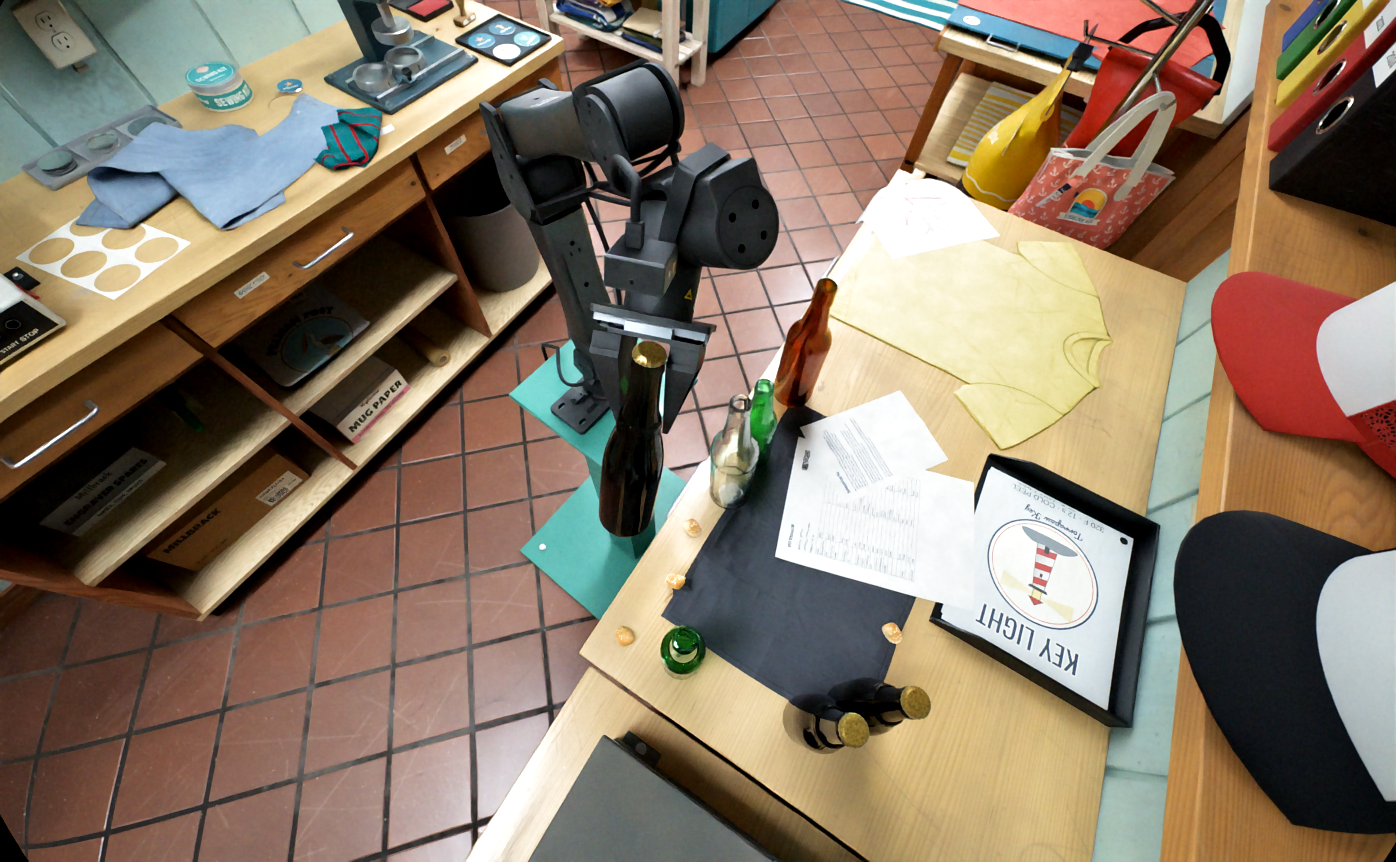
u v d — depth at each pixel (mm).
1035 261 1144
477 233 1736
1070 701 717
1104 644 762
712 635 742
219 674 1432
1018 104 1995
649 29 2629
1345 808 276
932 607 778
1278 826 284
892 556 811
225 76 1218
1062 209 1273
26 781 1298
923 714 497
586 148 435
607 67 2984
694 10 2643
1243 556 334
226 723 1379
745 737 684
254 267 1091
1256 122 635
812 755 679
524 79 1457
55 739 1346
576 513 1692
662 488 1750
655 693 704
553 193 605
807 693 712
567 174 604
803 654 736
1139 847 601
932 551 818
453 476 1742
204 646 1462
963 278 1108
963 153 1836
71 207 1070
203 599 1420
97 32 1117
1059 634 765
